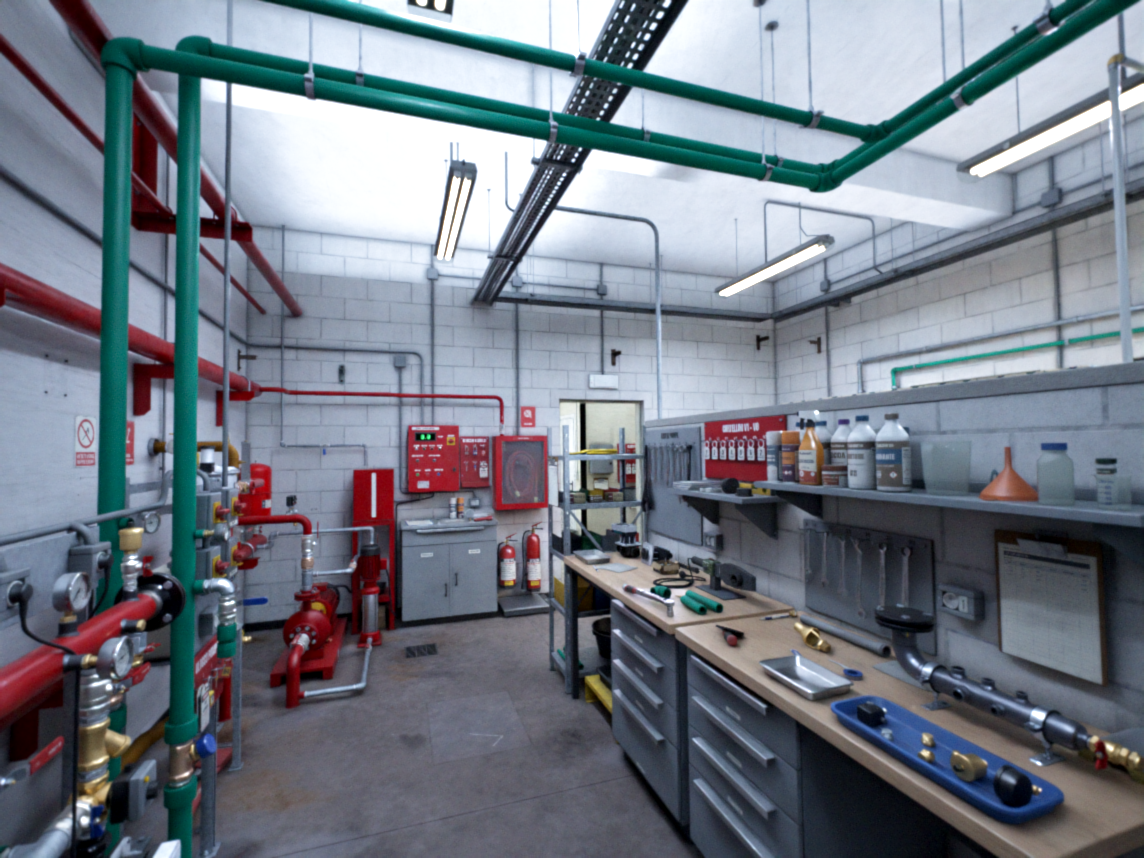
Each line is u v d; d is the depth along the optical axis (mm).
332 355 4793
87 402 2237
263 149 3466
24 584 952
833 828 1438
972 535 1511
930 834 1549
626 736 2463
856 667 1592
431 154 3548
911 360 4675
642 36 1899
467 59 2621
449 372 5122
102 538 1501
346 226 4669
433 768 2537
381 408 4911
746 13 2423
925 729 1210
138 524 1505
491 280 4631
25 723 1804
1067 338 3585
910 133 2009
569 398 5507
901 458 1510
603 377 5583
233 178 3828
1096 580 1218
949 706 1346
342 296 4838
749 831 1594
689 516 2960
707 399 6042
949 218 3919
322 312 4779
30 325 1891
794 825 1417
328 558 4722
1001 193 3854
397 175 3814
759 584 2404
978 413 1496
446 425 4899
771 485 1977
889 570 1754
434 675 3586
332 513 4745
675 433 3108
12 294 1461
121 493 1534
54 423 2022
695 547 2922
